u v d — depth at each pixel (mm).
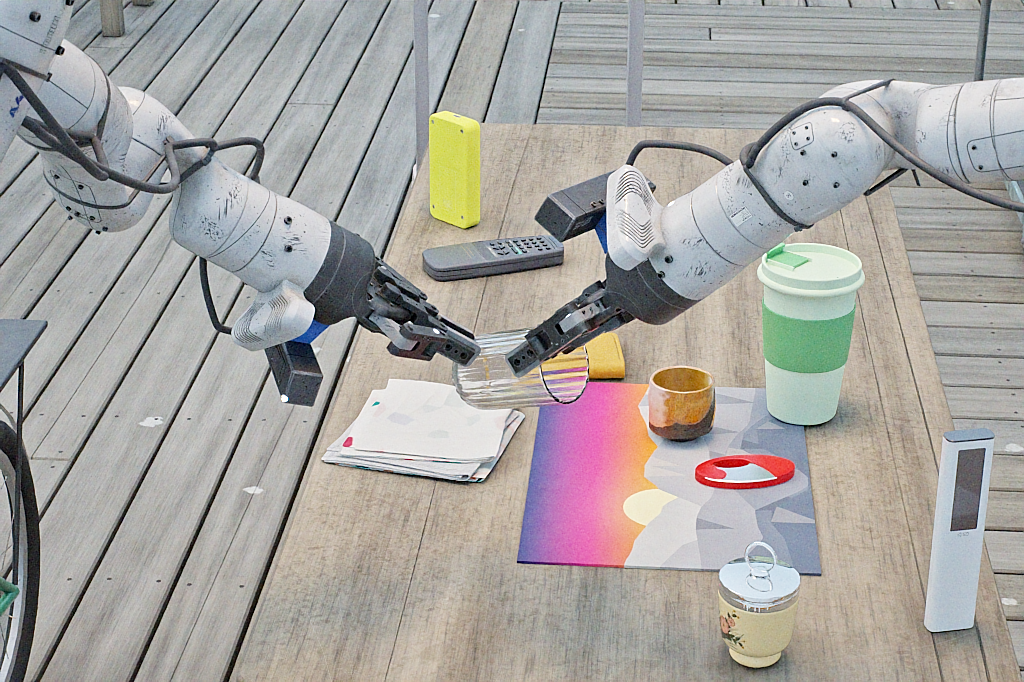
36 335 2865
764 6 6656
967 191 1327
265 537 3460
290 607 1656
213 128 5491
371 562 1722
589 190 1536
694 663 1581
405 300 1571
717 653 1594
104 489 3619
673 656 1590
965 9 6627
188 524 3502
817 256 1948
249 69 5998
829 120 1378
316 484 1850
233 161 5241
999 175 1353
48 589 3306
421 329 1554
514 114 5602
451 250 2321
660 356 2106
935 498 1826
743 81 5893
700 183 2590
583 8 6632
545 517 1789
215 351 4159
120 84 5860
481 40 6285
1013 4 6684
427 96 3377
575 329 1514
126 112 1366
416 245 2392
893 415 1980
